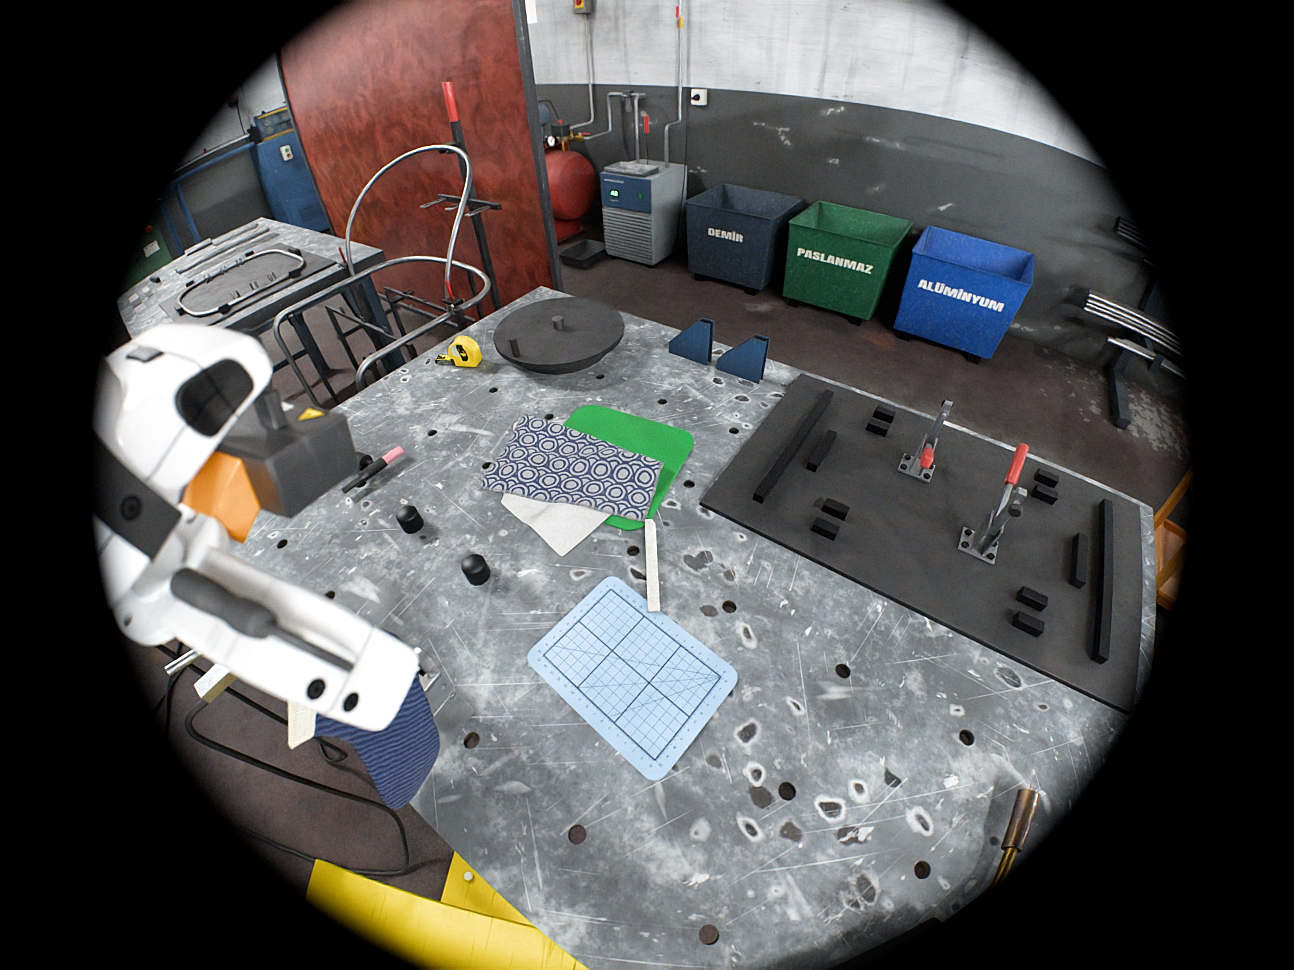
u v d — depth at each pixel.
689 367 0.837
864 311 2.460
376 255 1.441
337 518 0.621
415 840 1.013
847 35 2.060
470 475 0.670
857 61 2.116
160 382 0.133
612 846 0.366
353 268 1.262
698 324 0.795
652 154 3.095
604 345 0.820
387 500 0.642
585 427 0.730
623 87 2.899
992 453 0.655
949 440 0.677
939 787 0.381
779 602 0.519
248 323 1.207
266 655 0.139
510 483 0.646
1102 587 0.481
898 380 2.192
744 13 2.247
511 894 0.341
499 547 0.582
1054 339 2.346
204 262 1.577
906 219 2.463
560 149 3.231
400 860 0.979
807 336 2.477
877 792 0.384
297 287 1.298
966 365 2.271
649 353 0.873
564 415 0.756
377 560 0.573
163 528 0.131
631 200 2.850
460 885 0.940
